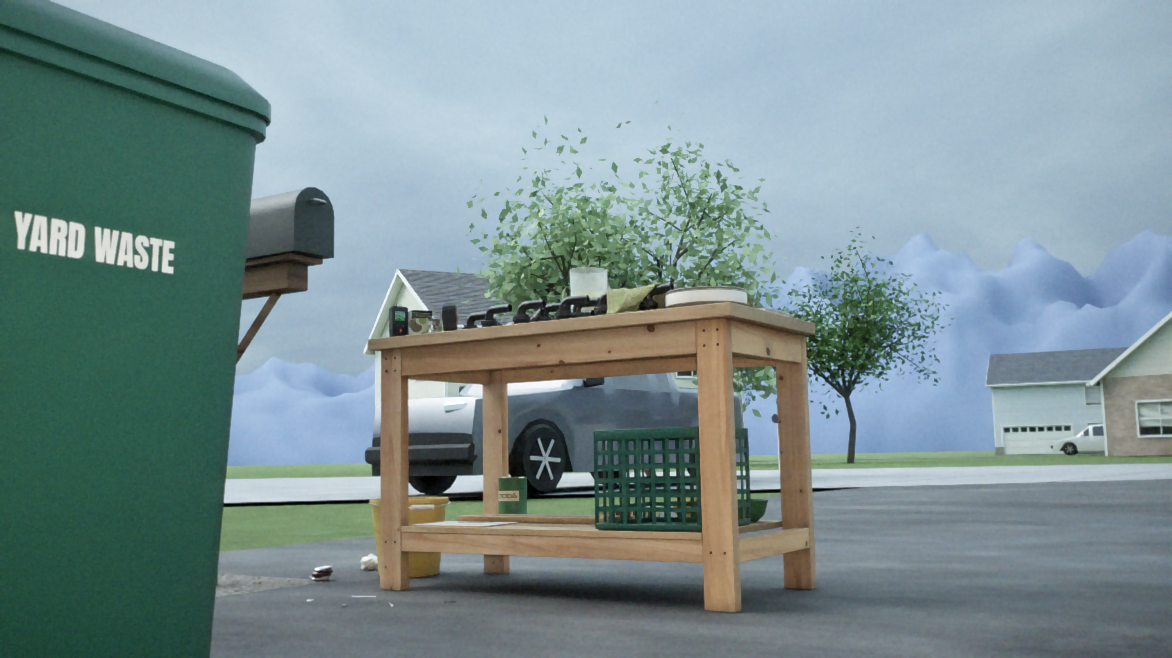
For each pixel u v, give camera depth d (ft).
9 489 4.617
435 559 12.638
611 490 9.962
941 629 8.098
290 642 8.106
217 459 5.583
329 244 11.666
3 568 4.586
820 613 9.031
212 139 5.602
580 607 9.687
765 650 7.378
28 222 4.719
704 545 9.372
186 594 5.392
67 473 4.851
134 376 5.164
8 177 4.648
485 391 13.019
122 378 5.107
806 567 10.659
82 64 4.925
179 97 5.384
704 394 9.500
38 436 4.737
